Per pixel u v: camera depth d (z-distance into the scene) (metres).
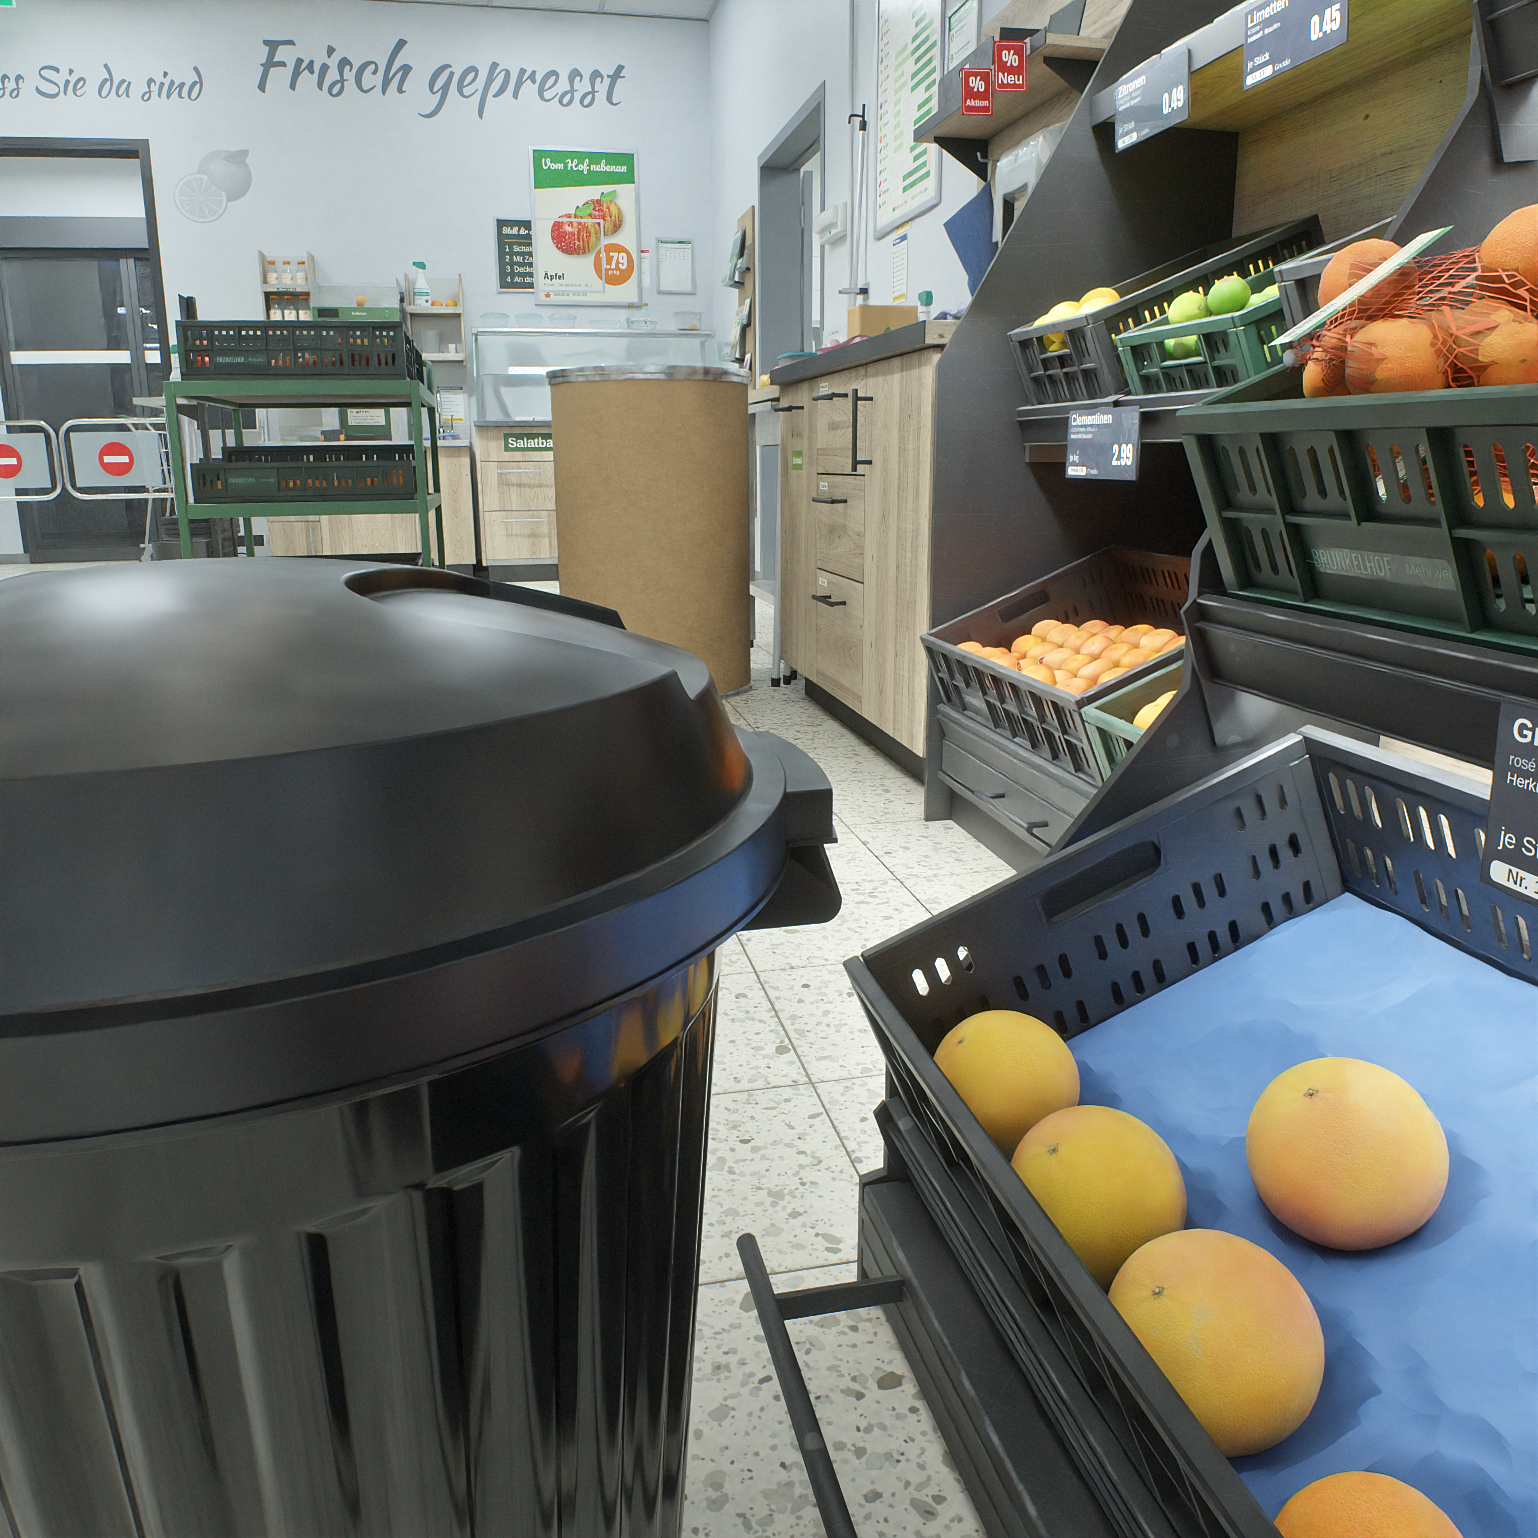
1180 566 1.921
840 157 4.504
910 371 2.210
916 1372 0.819
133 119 6.351
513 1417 0.391
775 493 6.215
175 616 0.366
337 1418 0.350
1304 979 0.867
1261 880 0.903
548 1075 0.362
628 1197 0.415
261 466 3.289
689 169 7.047
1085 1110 0.696
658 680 0.404
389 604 0.446
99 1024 0.268
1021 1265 0.667
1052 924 0.871
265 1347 0.330
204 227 6.558
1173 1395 0.445
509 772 0.337
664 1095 0.428
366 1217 0.337
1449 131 0.833
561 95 6.795
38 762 0.285
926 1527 0.746
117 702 0.311
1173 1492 0.542
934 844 2.099
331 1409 0.347
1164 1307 0.556
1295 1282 0.568
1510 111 0.825
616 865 0.359
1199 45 1.661
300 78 6.482
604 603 3.246
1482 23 0.804
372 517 6.512
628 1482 0.470
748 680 3.502
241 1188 0.311
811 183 5.873
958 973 0.863
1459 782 0.739
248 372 3.223
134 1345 0.316
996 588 2.146
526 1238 0.373
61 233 7.809
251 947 0.291
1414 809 0.791
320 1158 0.319
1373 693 0.703
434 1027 0.302
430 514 6.575
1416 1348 0.564
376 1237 0.340
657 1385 0.468
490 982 0.310
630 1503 0.475
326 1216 0.326
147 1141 0.279
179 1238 0.309
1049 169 1.985
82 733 0.297
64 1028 0.265
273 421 6.883
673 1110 0.434
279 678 0.333
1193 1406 0.534
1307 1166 0.615
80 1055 0.265
